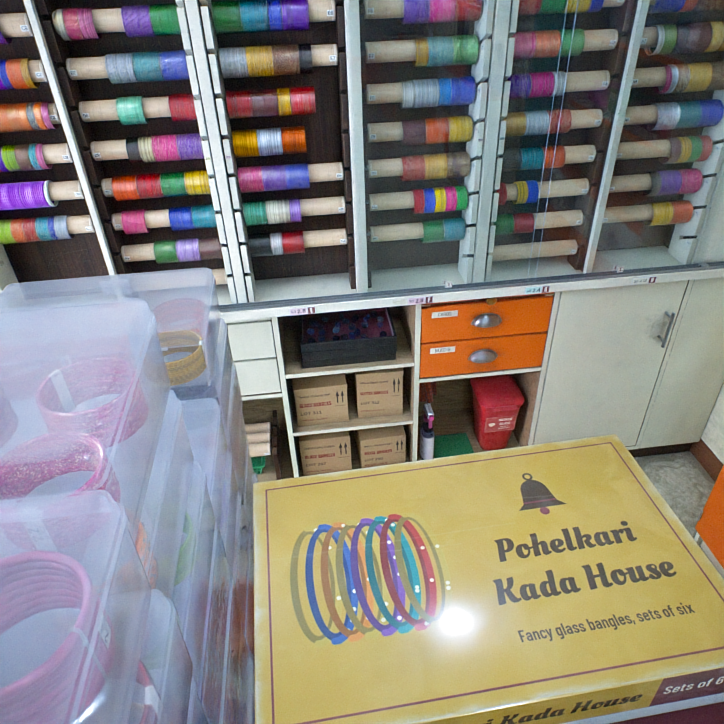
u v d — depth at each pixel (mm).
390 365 2008
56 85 1408
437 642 278
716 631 278
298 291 1863
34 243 1777
